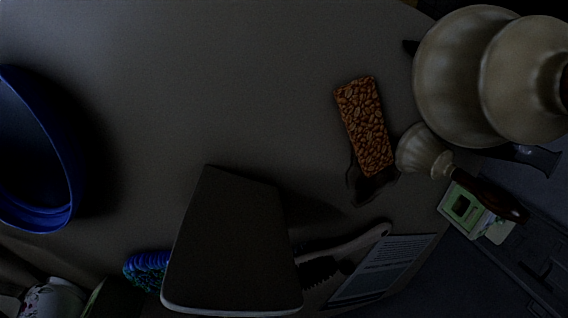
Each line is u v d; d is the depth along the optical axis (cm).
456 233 87.4
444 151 20.8
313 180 22.2
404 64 20.8
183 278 7.5
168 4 11.8
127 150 14.1
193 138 16.1
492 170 163.8
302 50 16.8
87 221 14.2
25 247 11.1
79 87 10.9
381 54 19.5
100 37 10.5
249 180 18.9
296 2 15.1
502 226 27.1
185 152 16.3
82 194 12.6
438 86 8.5
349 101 18.5
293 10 15.3
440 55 8.3
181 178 16.9
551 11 111.9
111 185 14.4
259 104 17.2
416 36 20.1
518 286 54.5
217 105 15.9
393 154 25.1
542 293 48.0
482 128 6.7
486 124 5.9
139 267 16.2
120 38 11.2
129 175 14.9
